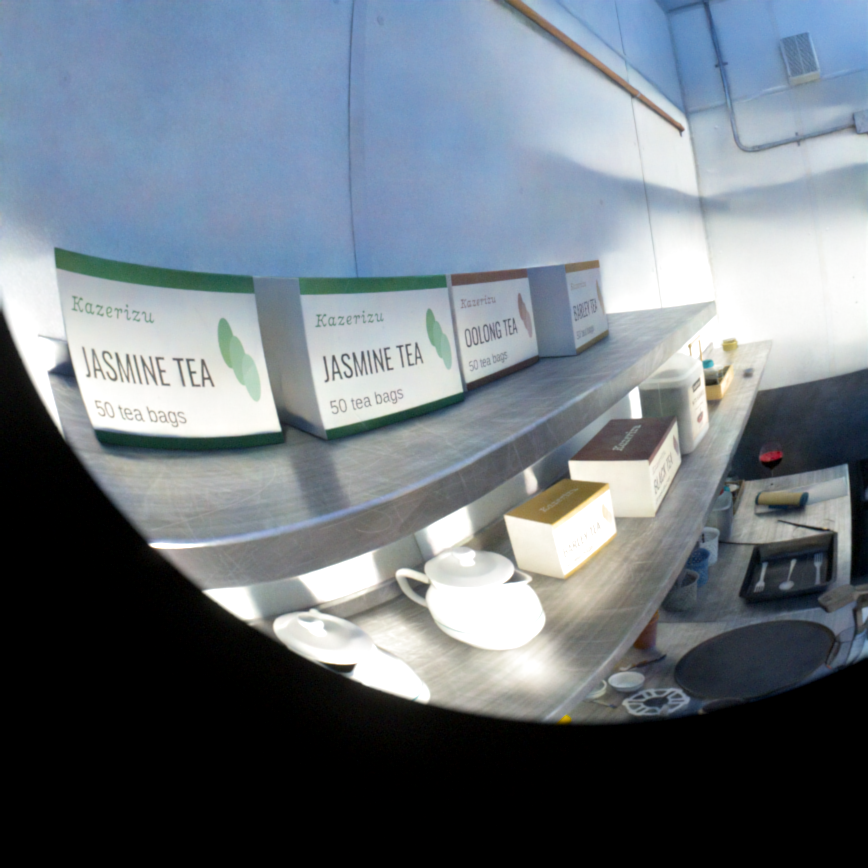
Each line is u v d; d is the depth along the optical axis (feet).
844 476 4.516
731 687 1.017
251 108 1.533
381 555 1.246
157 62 1.168
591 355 1.783
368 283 1.059
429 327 1.195
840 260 7.142
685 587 2.617
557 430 1.047
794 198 7.675
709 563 3.328
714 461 2.626
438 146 2.530
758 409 7.016
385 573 1.194
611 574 1.431
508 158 3.135
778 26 8.364
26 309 0.424
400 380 1.040
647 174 5.791
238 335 0.733
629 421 2.809
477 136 2.880
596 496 1.817
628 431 2.612
